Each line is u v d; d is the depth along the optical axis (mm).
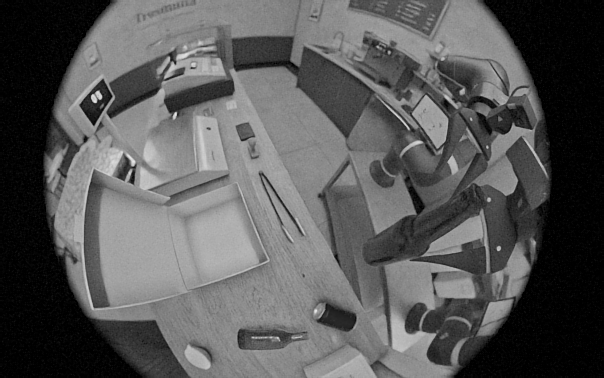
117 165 354
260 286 337
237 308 289
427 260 132
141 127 1585
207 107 664
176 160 371
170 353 328
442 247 764
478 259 68
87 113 93
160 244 225
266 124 1957
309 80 2199
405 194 828
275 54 3063
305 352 237
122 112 1691
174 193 400
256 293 324
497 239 54
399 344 333
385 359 193
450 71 175
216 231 388
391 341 358
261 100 2247
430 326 281
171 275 206
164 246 234
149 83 1905
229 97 731
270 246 402
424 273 562
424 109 493
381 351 229
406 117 1080
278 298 326
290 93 2496
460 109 133
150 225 223
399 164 691
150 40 1212
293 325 287
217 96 699
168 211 298
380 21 1126
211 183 466
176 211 335
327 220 1417
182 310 238
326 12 1694
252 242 395
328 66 1708
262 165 538
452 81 182
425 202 1623
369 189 795
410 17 777
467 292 572
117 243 123
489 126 105
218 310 272
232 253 367
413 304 464
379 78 1214
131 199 197
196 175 398
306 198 1503
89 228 74
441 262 112
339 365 174
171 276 204
